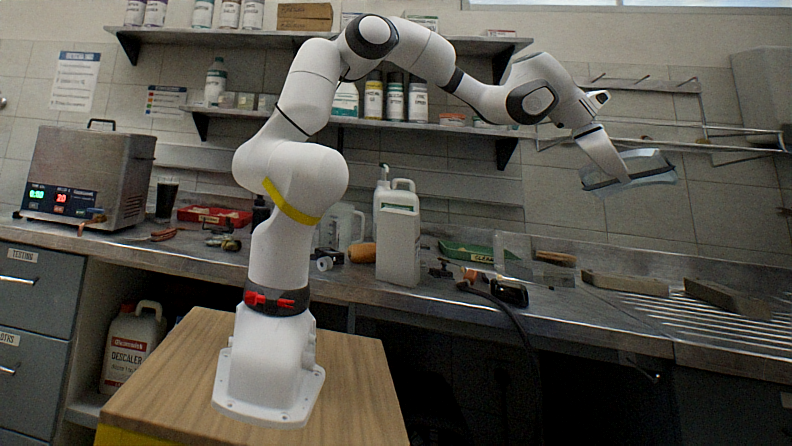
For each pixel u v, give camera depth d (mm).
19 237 1087
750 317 959
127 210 1178
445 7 1629
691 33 1420
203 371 643
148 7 1739
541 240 1333
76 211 1140
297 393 582
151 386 591
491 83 1511
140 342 1072
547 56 875
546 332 794
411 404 1047
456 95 982
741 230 1244
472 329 853
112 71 1874
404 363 1336
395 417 575
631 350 760
